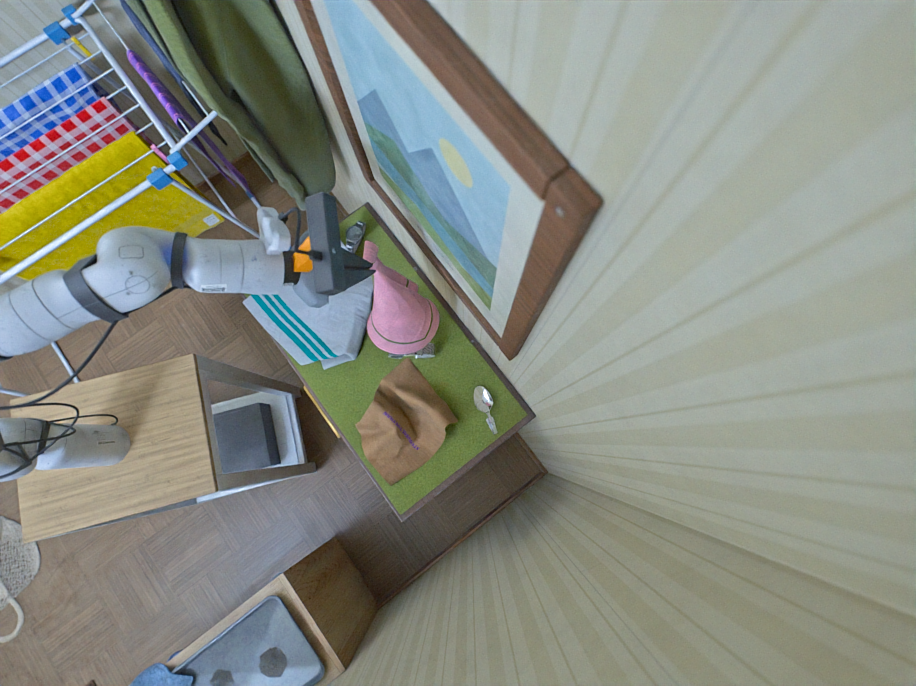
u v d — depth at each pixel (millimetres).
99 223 1424
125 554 1949
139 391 1236
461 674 800
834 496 338
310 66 884
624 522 897
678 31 211
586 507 1151
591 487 1247
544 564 998
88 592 1924
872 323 222
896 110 162
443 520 1965
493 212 516
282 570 1934
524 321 652
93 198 1347
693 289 323
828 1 158
